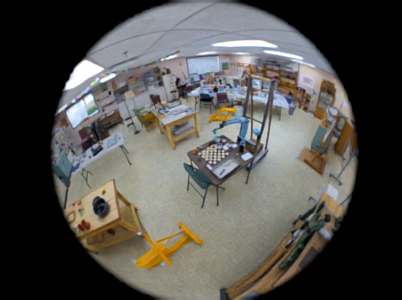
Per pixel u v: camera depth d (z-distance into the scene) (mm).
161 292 878
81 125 3716
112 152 3488
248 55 5746
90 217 1018
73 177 2730
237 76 7316
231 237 1575
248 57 5841
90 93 3688
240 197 2074
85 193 2260
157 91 5548
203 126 3937
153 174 2661
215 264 1278
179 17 364
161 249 1132
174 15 325
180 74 6028
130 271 1087
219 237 1600
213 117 3983
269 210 1795
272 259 982
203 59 6219
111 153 3454
